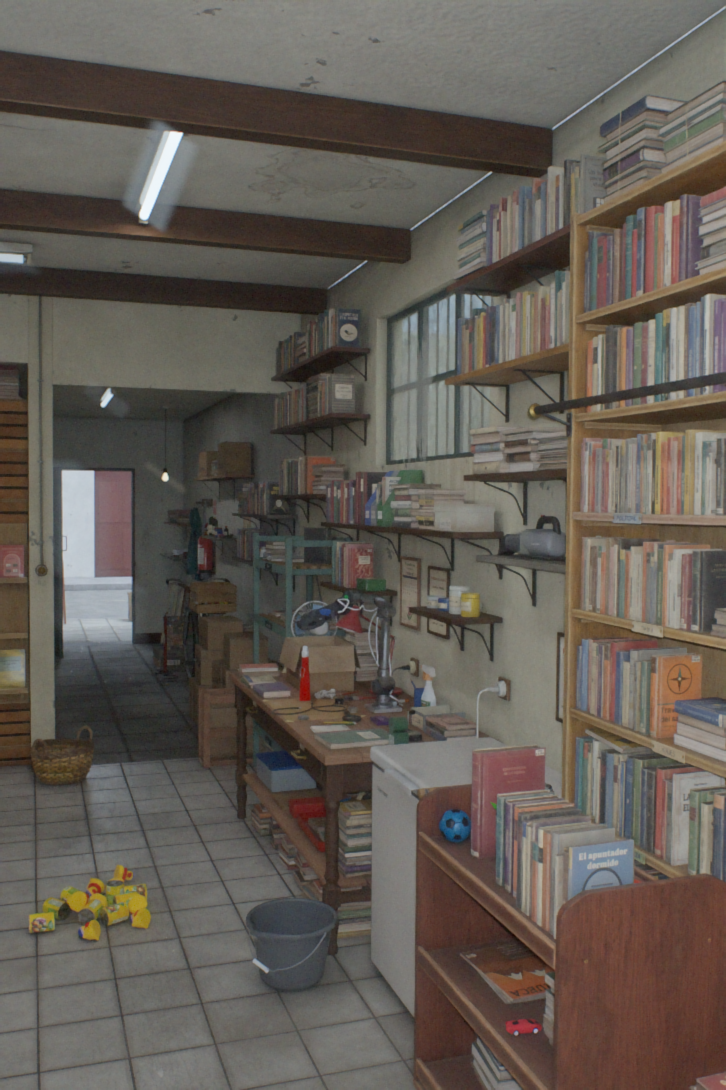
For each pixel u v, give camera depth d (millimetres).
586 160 3071
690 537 2886
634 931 2077
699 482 2400
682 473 2463
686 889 2115
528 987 2535
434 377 4882
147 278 6052
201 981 3696
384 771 3663
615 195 2809
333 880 3906
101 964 3822
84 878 4700
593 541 2880
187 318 6805
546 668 3714
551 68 3127
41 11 2774
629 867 2110
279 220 4782
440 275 4648
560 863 2117
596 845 2080
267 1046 3253
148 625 12531
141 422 12393
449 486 4567
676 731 2599
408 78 3214
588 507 2882
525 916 2241
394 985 3544
